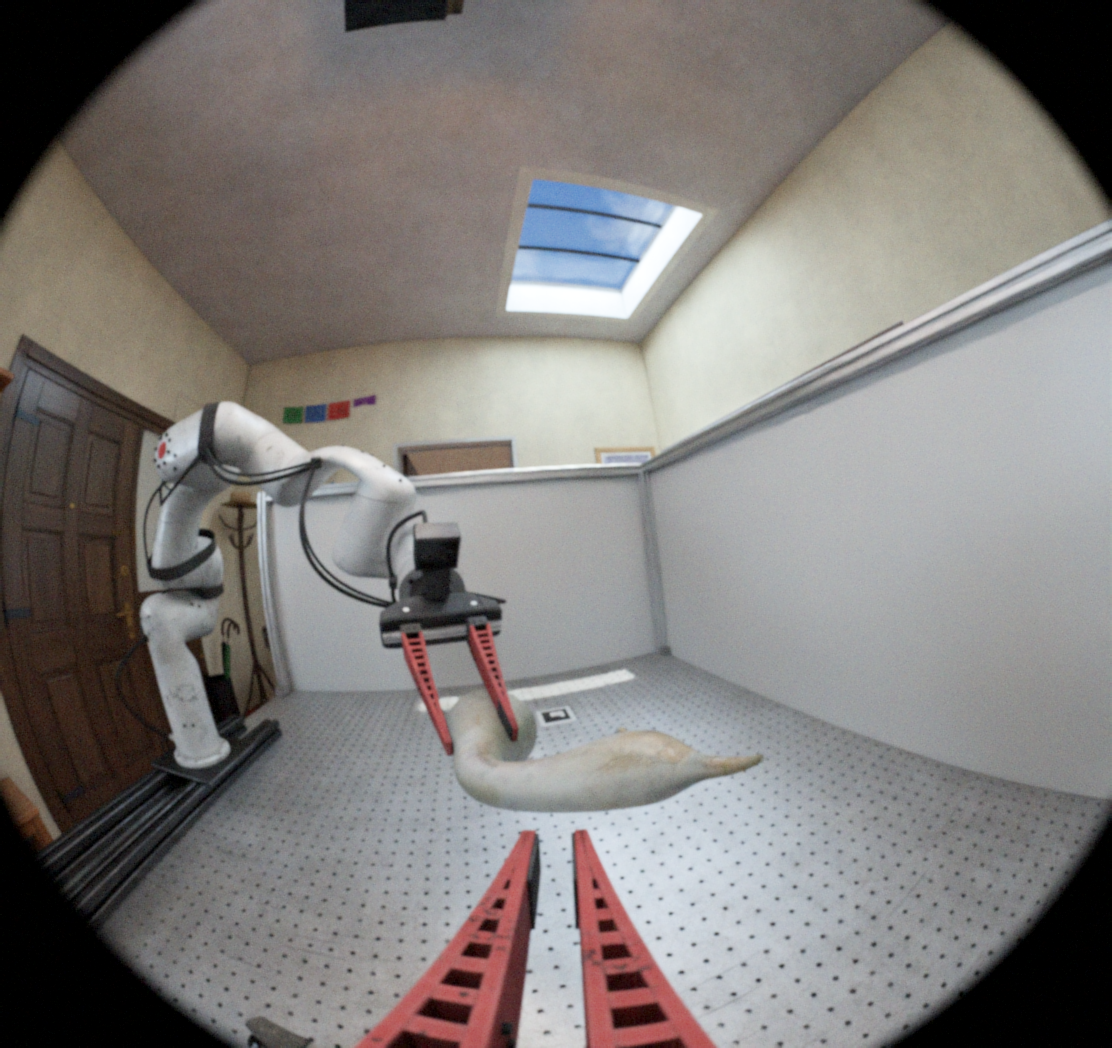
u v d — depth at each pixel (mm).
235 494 1851
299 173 842
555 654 1032
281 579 860
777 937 117
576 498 1101
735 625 758
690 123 890
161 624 315
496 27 408
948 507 283
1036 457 146
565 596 1060
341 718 689
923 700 289
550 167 1200
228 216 850
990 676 190
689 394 2474
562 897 235
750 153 999
